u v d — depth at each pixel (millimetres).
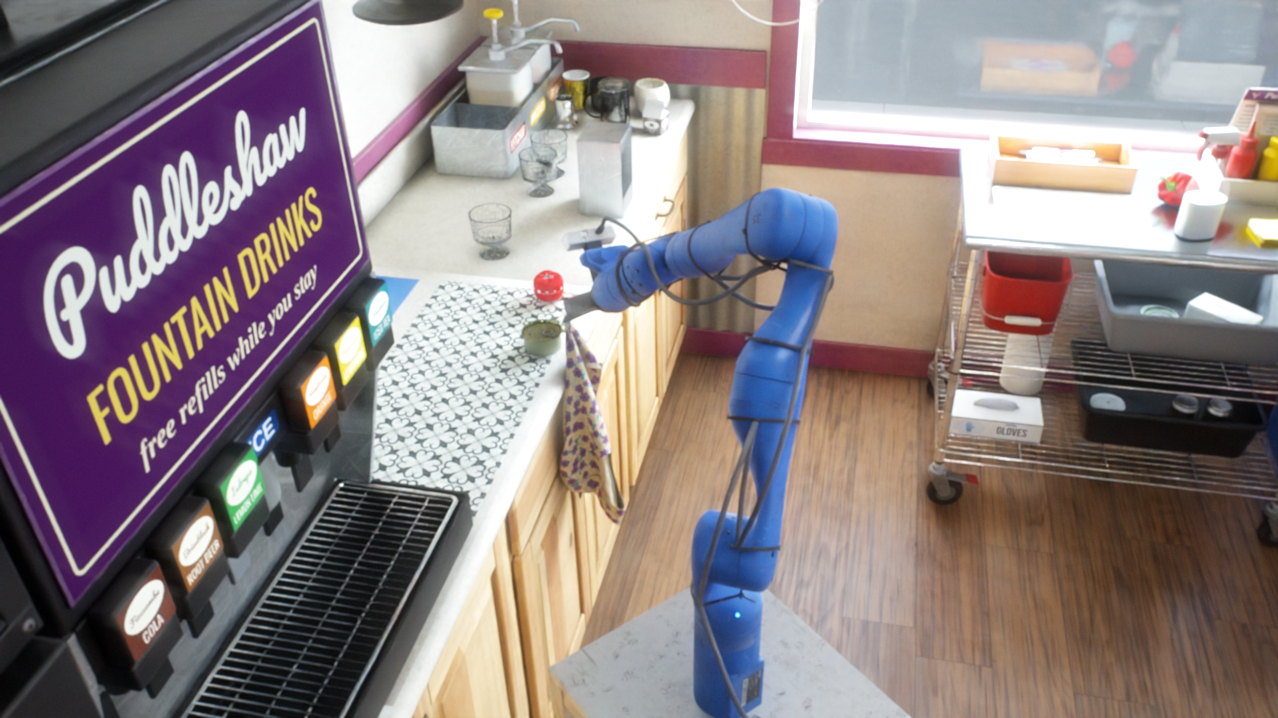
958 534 2941
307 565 1576
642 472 3179
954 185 3162
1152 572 2811
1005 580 2799
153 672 999
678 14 3050
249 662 1364
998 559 2861
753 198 1372
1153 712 2457
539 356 2067
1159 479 3108
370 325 1364
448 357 2071
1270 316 2790
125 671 970
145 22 1086
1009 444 3251
